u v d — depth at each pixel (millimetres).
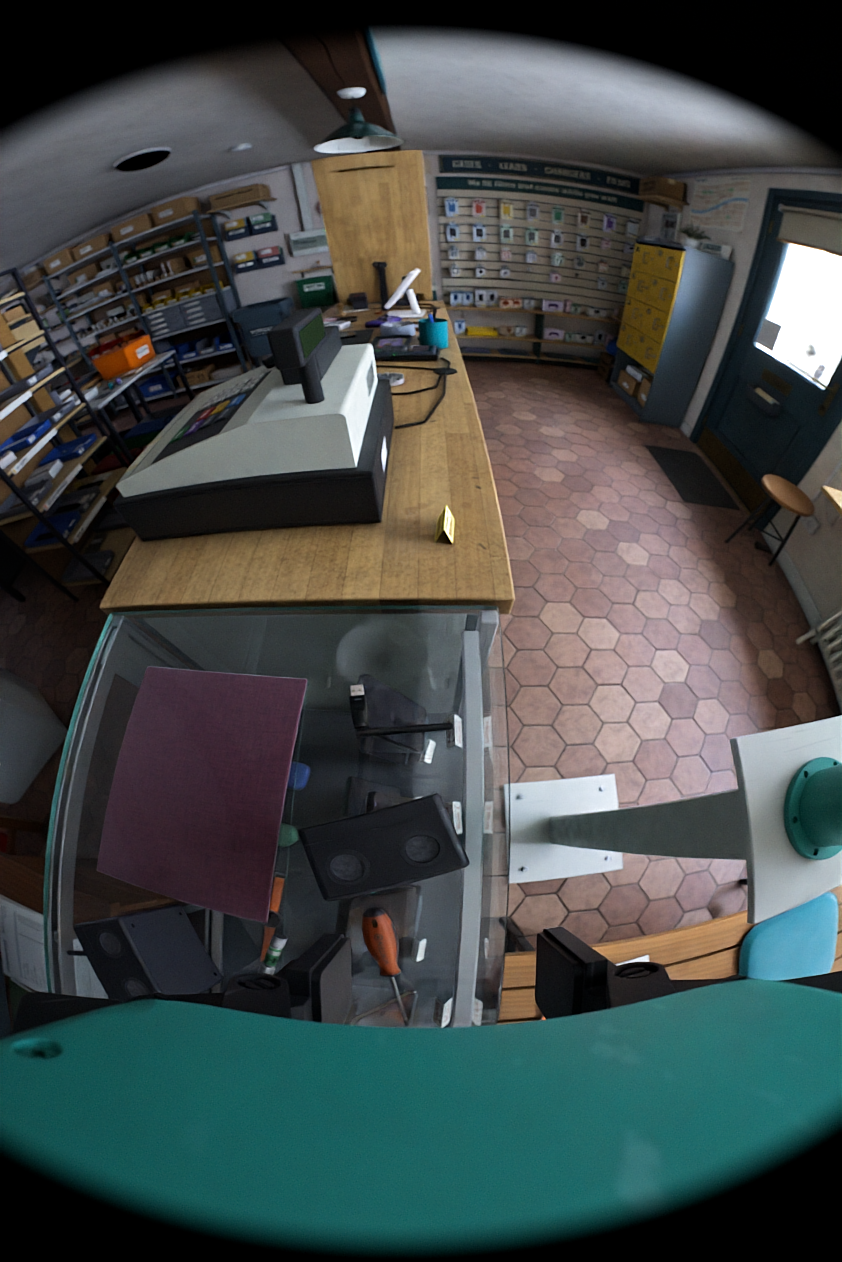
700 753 1193
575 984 58
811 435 1143
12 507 1199
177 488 473
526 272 2147
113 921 212
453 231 1804
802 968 397
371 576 489
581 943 73
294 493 481
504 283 2284
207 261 1797
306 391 384
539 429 2257
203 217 1470
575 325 2606
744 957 479
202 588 502
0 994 189
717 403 1797
